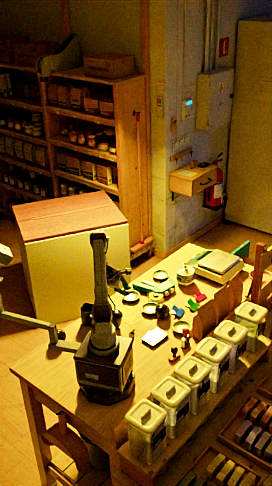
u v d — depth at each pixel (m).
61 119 4.414
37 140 4.487
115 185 4.148
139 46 3.780
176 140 4.093
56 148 4.474
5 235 5.095
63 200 3.952
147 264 4.515
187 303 2.556
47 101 4.217
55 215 3.721
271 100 4.304
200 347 1.964
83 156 4.317
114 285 2.235
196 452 1.903
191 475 1.756
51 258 3.516
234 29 4.252
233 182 4.914
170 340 2.313
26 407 2.314
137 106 3.846
